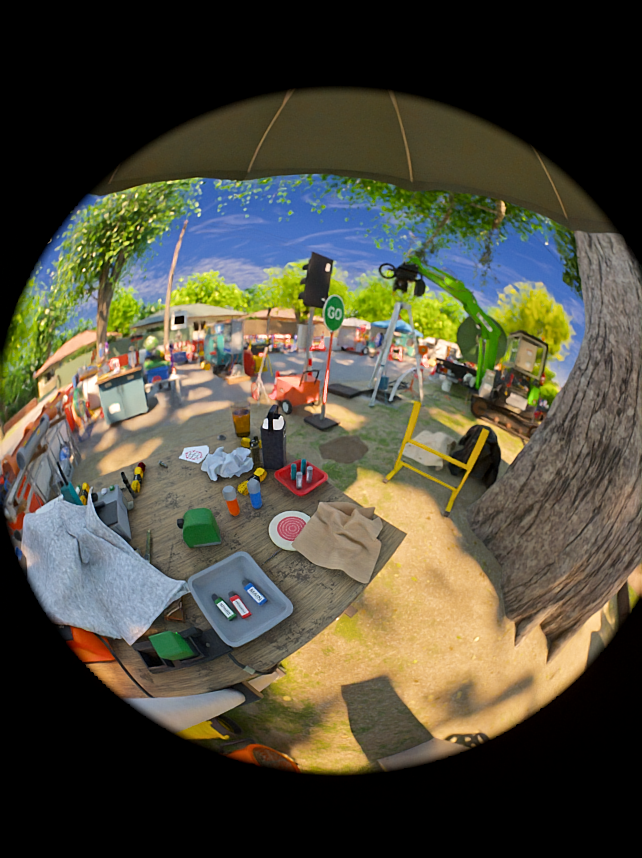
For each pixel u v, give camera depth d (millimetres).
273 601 247
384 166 307
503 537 1016
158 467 458
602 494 274
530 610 414
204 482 463
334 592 283
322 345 10403
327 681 374
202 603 190
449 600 793
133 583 139
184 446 577
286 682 334
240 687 77
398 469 1937
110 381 1491
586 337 456
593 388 440
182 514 355
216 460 491
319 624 224
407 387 5141
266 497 467
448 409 4147
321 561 338
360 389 4418
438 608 756
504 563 916
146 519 299
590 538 254
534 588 490
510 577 757
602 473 317
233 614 199
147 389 2123
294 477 528
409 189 440
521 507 939
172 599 168
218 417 2454
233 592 237
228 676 86
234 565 287
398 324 12366
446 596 822
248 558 297
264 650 160
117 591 95
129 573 148
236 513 393
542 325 8164
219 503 417
